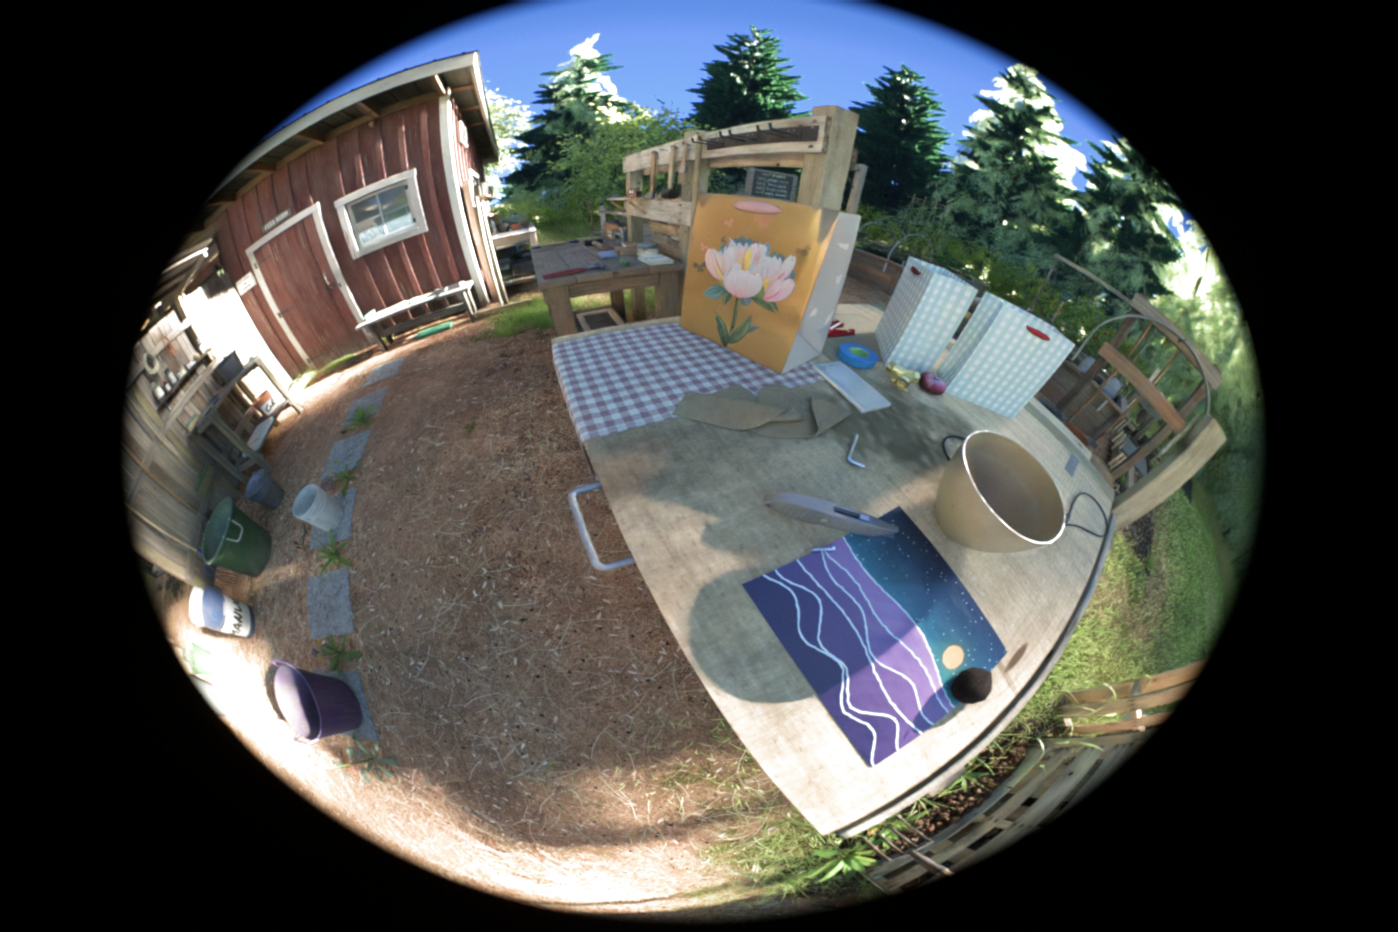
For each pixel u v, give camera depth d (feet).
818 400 1.580
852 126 1.236
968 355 1.581
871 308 2.828
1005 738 1.404
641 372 1.736
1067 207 10.415
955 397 1.806
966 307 1.387
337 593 2.739
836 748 0.555
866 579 0.979
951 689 0.626
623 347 1.921
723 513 1.161
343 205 3.338
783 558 1.043
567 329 4.309
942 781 0.377
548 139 22.948
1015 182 12.919
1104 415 5.571
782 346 1.657
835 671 0.755
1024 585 0.891
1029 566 0.952
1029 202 12.944
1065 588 0.832
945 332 1.593
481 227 6.500
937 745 0.483
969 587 0.925
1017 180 13.597
